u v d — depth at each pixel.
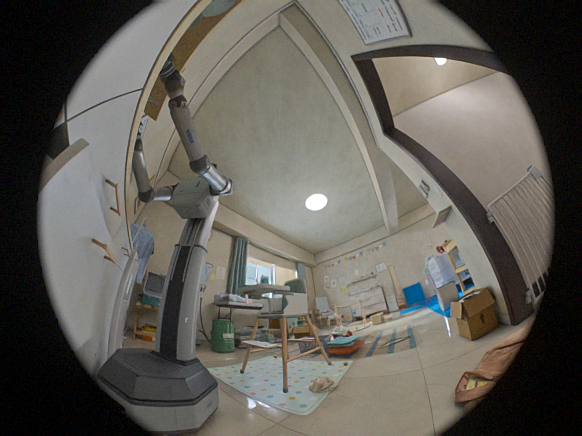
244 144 2.180
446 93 1.006
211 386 0.307
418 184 1.204
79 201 0.056
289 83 1.484
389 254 4.304
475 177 0.646
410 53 0.298
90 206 0.082
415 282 3.336
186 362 0.356
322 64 1.020
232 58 0.976
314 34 0.739
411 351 0.635
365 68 0.799
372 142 1.838
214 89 1.371
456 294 1.082
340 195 3.407
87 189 0.067
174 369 0.270
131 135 0.159
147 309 1.258
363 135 1.752
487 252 0.401
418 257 3.598
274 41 0.982
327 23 0.532
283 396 0.454
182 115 0.342
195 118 1.636
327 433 0.163
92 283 0.105
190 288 0.596
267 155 2.413
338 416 0.250
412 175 1.252
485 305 0.327
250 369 0.841
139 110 0.133
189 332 0.470
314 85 1.522
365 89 1.037
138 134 0.327
